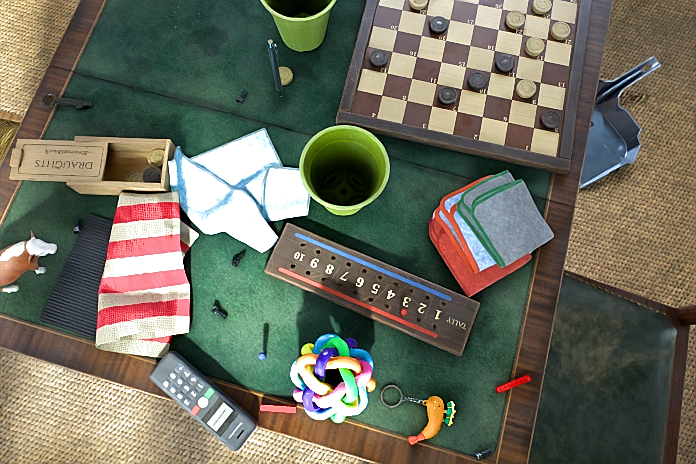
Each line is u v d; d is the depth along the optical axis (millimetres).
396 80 834
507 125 816
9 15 1699
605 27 874
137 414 1397
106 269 739
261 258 771
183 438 1383
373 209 791
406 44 850
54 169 761
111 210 787
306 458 1374
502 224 749
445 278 766
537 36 856
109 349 725
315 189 746
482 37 855
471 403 723
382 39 852
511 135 812
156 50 855
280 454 1375
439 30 848
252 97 836
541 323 751
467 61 843
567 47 852
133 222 742
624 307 1017
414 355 738
